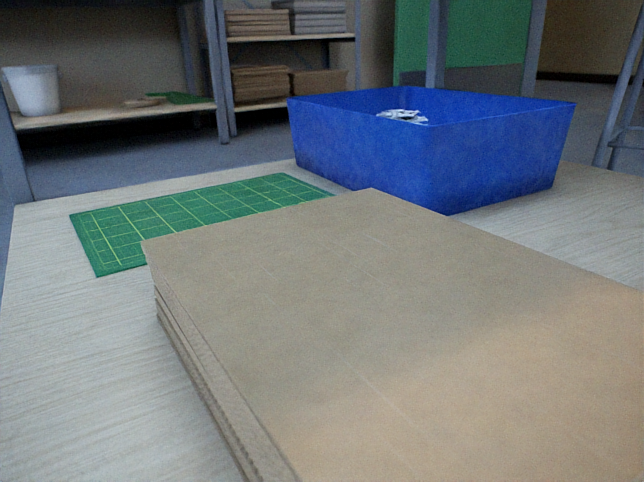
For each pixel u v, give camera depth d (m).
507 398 0.256
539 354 0.289
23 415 0.395
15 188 0.925
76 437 0.371
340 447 0.230
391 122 0.755
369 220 0.509
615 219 0.745
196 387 0.408
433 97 1.149
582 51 4.338
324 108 0.930
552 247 0.659
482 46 3.042
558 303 0.342
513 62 3.192
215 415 0.365
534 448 0.225
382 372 0.279
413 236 0.465
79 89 2.480
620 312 0.328
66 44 2.385
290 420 0.247
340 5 2.645
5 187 1.790
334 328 0.323
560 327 0.315
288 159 1.196
